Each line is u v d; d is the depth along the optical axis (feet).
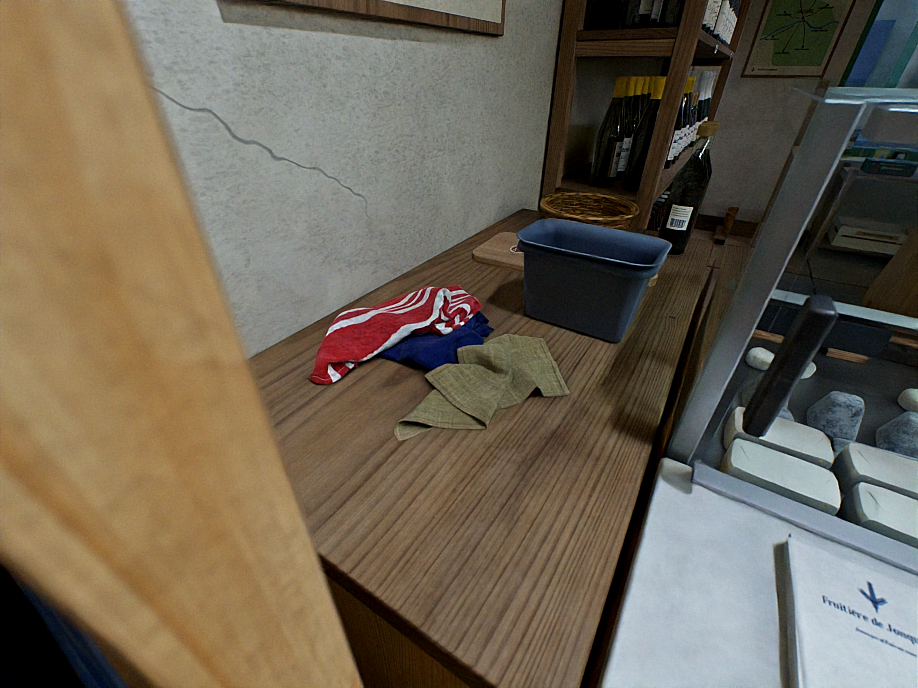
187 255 0.221
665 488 1.344
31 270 0.171
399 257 2.701
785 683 0.916
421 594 1.064
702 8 3.069
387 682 1.758
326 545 1.171
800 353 0.932
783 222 0.994
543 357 1.943
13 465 0.185
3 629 0.819
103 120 0.175
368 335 1.937
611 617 1.229
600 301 1.965
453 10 2.334
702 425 1.361
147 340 0.217
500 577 1.102
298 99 1.768
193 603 0.297
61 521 0.209
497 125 3.243
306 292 2.130
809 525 1.218
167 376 0.231
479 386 1.744
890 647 0.925
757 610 1.041
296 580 0.396
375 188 2.322
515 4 2.939
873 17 9.674
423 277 2.695
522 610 1.035
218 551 0.302
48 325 0.181
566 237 2.242
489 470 1.397
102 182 0.181
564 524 1.233
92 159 0.176
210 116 1.500
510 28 2.979
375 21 1.979
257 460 0.307
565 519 1.247
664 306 2.396
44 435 0.192
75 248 0.180
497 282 2.644
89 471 0.213
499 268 2.832
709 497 1.317
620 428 1.569
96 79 0.170
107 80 0.172
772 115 10.797
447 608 1.037
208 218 1.604
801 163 0.926
